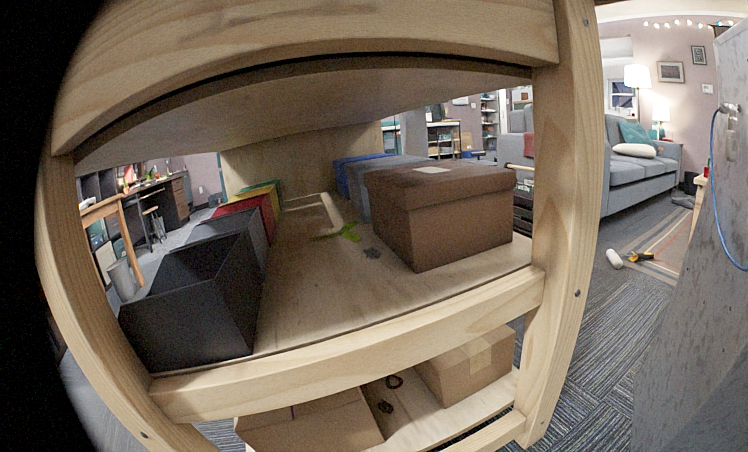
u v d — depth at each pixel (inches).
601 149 10.72
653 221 68.37
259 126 14.80
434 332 10.18
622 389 22.52
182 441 4.39
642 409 17.37
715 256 11.78
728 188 10.43
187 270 9.31
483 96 269.79
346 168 24.97
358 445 13.55
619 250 53.43
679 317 16.06
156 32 2.15
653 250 51.44
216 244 10.10
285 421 10.39
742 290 8.03
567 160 10.30
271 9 3.96
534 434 17.74
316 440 11.69
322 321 9.90
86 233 24.42
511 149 71.52
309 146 32.95
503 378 20.32
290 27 4.44
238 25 3.66
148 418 3.13
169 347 5.46
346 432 12.75
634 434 16.46
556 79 9.50
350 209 25.77
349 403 12.39
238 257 9.30
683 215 71.58
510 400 18.10
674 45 83.22
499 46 7.51
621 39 136.04
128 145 4.37
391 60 7.61
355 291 12.05
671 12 74.30
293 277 13.32
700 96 82.75
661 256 48.44
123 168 57.56
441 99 17.81
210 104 5.64
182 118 5.51
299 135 31.73
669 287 38.03
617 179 54.86
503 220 15.50
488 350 18.12
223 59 3.87
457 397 17.98
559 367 14.82
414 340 9.78
